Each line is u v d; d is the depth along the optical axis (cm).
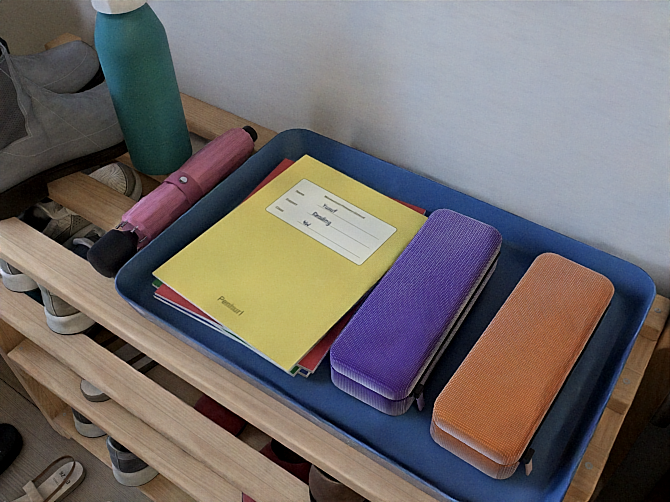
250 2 75.6
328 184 73.2
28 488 117.7
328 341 59.6
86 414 101.7
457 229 63.7
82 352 86.6
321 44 73.4
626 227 65.3
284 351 58.4
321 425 54.1
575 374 58.4
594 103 58.9
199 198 72.1
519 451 48.7
